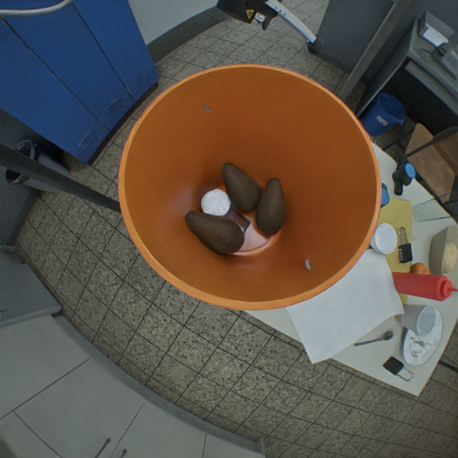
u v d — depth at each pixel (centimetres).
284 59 136.8
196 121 23.4
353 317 41.1
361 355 39.9
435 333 38.8
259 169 39.4
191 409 103.2
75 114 82.7
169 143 22.4
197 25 128.5
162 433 72.1
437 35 57.8
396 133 129.4
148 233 17.2
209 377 106.7
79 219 118.1
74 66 63.2
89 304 111.1
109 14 57.0
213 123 25.5
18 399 40.3
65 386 62.2
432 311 32.8
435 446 91.6
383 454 93.9
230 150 33.3
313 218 28.7
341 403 103.5
